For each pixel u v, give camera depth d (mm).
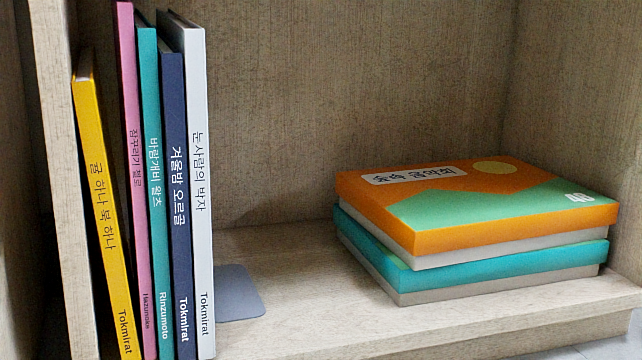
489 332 574
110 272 446
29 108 659
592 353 639
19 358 475
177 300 470
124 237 564
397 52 752
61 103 392
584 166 698
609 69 652
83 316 441
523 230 595
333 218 729
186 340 484
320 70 728
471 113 814
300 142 748
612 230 666
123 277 451
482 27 779
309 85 729
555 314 594
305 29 706
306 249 700
